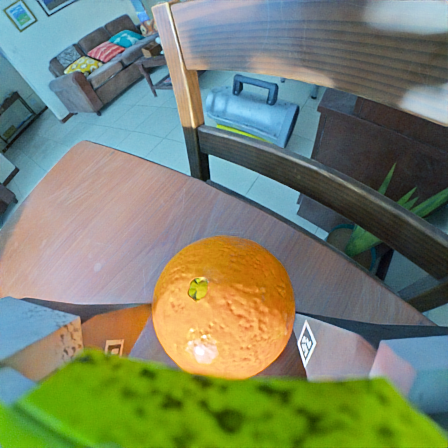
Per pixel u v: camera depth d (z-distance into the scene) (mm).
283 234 133
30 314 54
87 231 231
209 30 134
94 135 2003
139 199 216
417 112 51
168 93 1783
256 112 775
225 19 114
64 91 2093
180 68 196
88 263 209
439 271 75
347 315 88
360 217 139
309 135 896
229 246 80
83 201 260
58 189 307
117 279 184
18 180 2483
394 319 68
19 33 1615
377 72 59
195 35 148
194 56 171
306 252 119
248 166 238
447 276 68
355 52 62
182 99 235
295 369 93
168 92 1794
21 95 3421
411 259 100
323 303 100
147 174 228
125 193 230
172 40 169
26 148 3056
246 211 156
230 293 67
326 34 68
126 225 208
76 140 2159
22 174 2511
